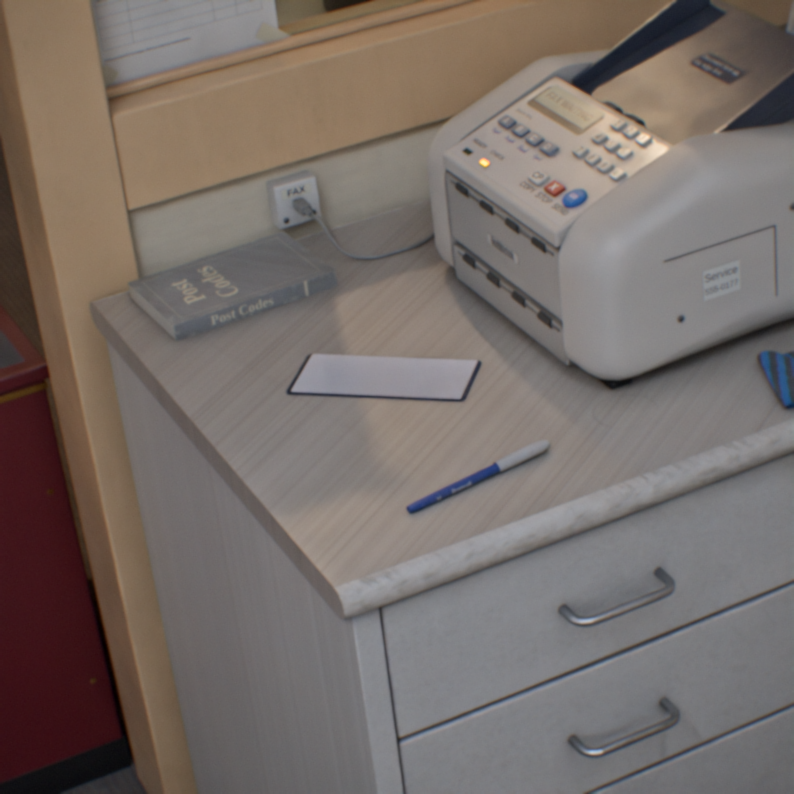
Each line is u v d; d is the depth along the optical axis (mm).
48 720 2597
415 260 2167
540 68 2069
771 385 1874
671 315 1868
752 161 1850
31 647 2541
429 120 2292
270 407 1937
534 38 2306
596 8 2324
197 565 2136
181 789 2531
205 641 2213
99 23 2141
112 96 2164
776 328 1963
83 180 2139
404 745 1780
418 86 2268
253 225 2267
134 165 2160
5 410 2391
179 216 2224
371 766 1777
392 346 2013
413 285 2119
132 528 2343
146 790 2640
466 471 1806
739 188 1843
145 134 2150
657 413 1854
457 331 2025
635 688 1874
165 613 2356
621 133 1930
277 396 1954
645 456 1795
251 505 1831
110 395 2259
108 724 2642
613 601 1816
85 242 2170
